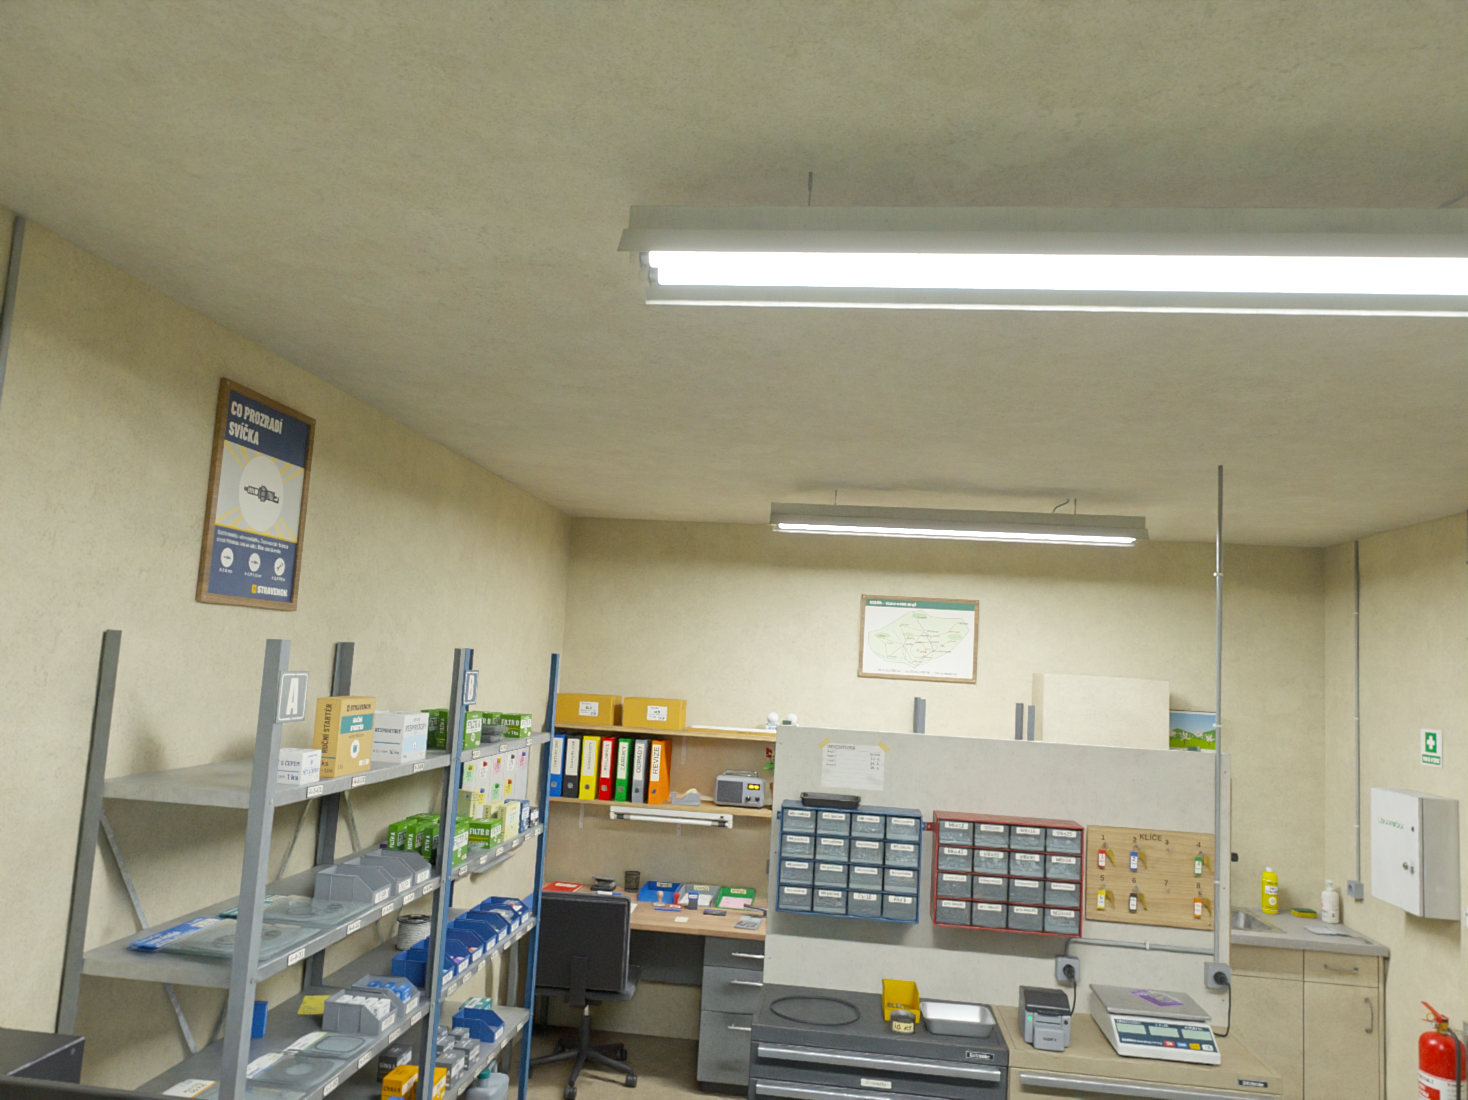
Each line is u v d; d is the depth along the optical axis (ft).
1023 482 12.643
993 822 10.338
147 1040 7.578
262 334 8.262
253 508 8.551
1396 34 3.727
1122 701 15.854
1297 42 3.805
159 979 6.620
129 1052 7.390
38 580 6.370
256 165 5.291
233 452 8.243
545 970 14.663
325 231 6.097
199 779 7.173
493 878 14.965
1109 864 10.572
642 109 4.534
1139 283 4.857
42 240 6.281
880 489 13.709
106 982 7.124
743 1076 14.781
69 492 6.587
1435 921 13.120
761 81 4.262
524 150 4.968
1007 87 4.203
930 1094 9.350
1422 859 12.712
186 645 7.816
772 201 5.362
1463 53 3.813
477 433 11.609
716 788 16.701
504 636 14.961
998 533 13.284
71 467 6.595
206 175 5.440
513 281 6.746
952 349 7.631
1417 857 12.743
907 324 7.139
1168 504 13.586
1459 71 3.923
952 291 5.173
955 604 17.263
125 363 7.034
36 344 6.271
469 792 12.563
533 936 12.869
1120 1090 9.066
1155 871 10.513
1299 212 4.615
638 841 17.472
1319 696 16.464
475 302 7.200
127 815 7.257
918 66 4.093
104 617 6.946
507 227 5.887
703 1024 14.926
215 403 8.032
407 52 4.201
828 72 4.170
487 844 11.112
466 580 13.397
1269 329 6.827
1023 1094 9.258
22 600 6.254
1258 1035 14.334
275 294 7.275
